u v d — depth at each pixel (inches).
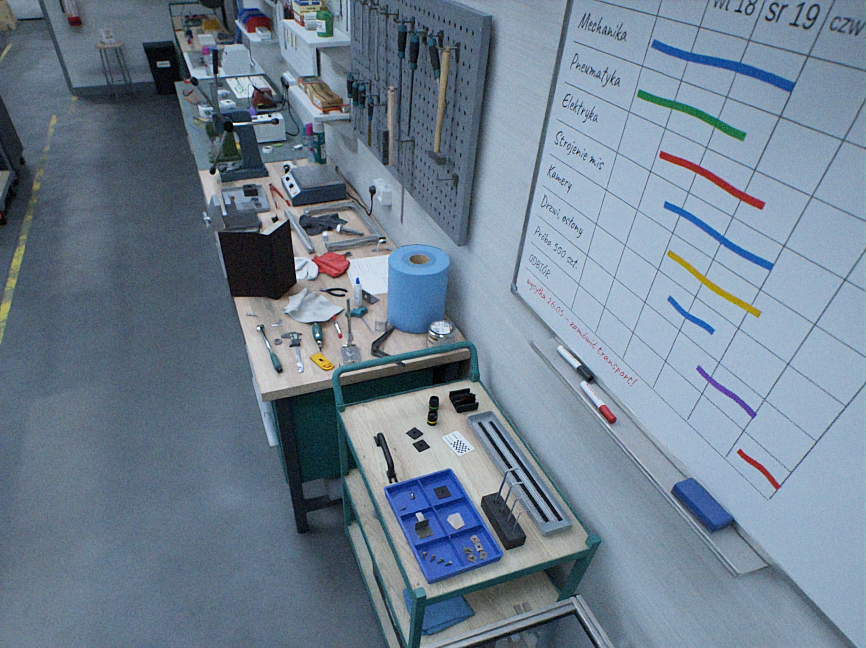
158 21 277.34
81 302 148.13
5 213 187.21
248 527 96.96
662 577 50.51
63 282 155.42
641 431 47.84
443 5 61.16
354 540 85.87
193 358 130.93
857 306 29.58
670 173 39.11
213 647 81.87
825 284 30.87
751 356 36.27
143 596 87.67
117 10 269.65
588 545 55.73
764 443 36.81
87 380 125.22
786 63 30.22
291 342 77.02
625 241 44.77
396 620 63.31
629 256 44.72
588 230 48.75
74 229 178.73
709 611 45.80
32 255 166.48
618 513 54.67
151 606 86.47
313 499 92.49
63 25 267.18
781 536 37.17
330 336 78.81
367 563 82.99
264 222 104.75
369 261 94.11
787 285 32.93
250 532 96.22
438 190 73.26
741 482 39.27
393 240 100.87
